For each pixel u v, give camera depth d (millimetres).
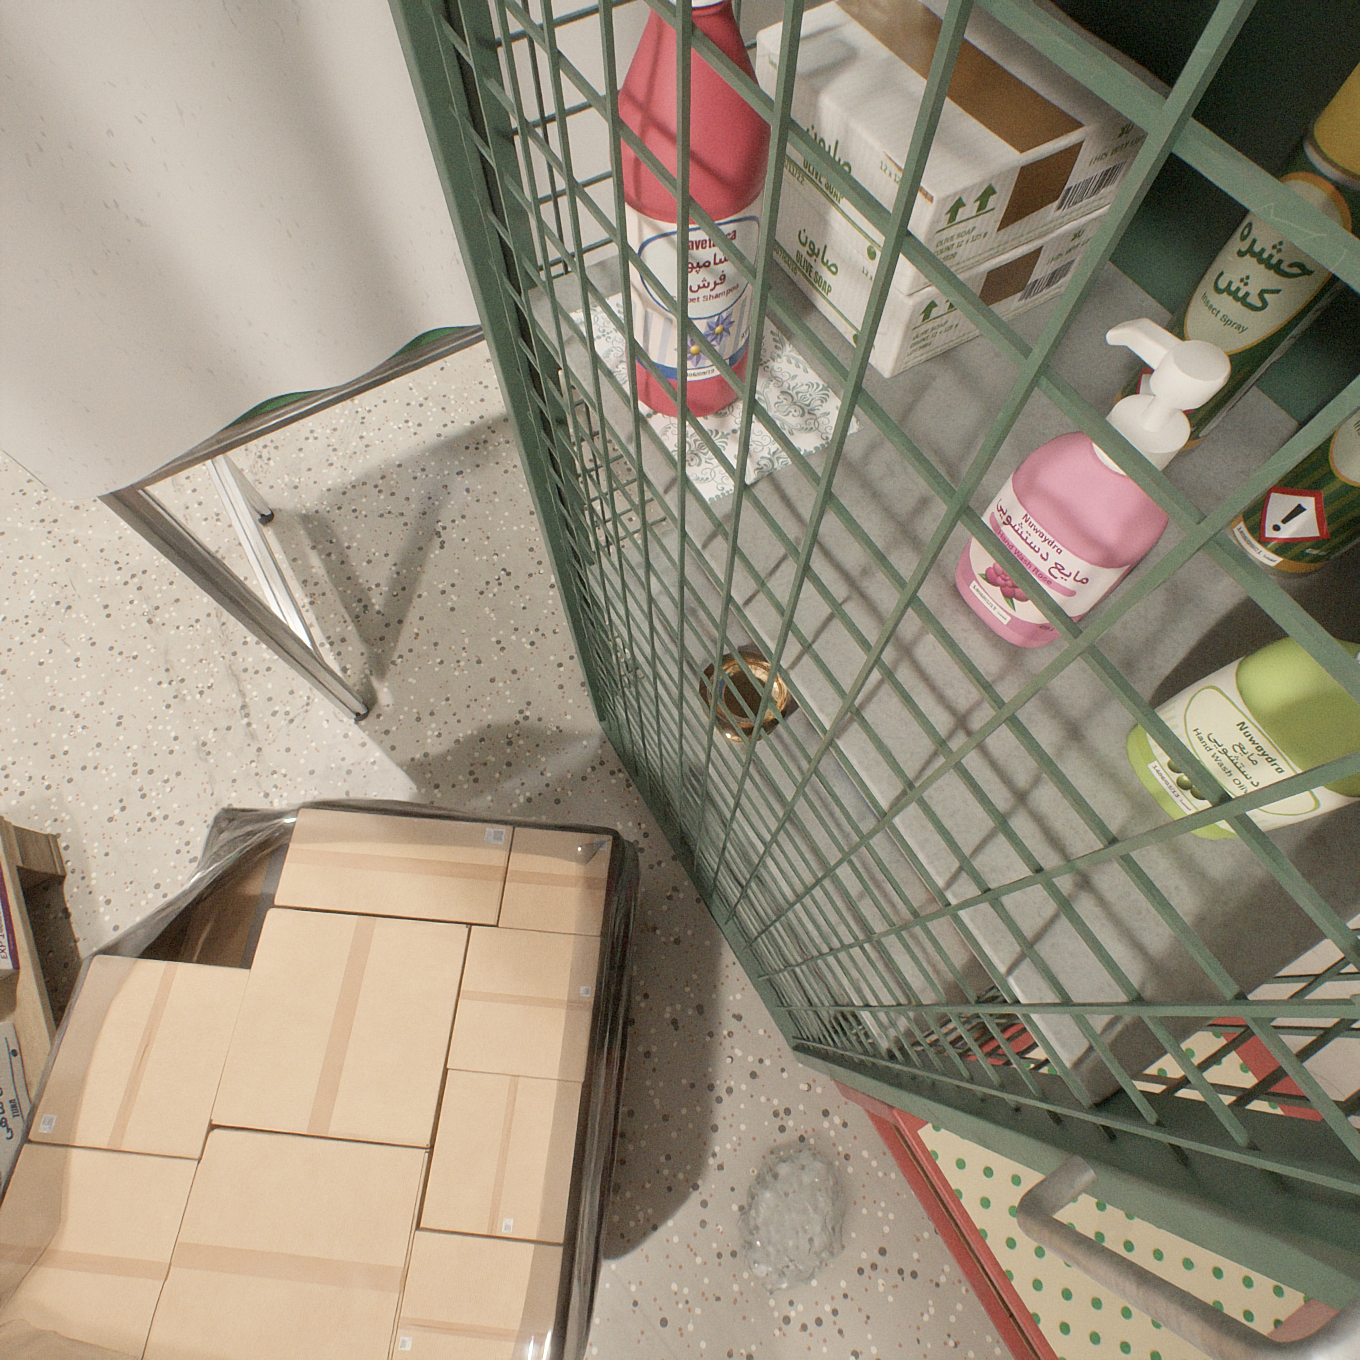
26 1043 1135
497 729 1462
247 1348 729
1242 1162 239
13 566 1622
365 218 712
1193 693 374
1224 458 514
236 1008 849
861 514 501
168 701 1496
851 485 510
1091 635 186
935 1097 528
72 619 1570
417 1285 747
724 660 847
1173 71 492
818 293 558
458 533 1637
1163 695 449
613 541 625
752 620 474
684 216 264
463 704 1483
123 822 1404
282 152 623
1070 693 450
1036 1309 765
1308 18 423
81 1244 767
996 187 439
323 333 760
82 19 510
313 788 1423
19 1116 1073
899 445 222
